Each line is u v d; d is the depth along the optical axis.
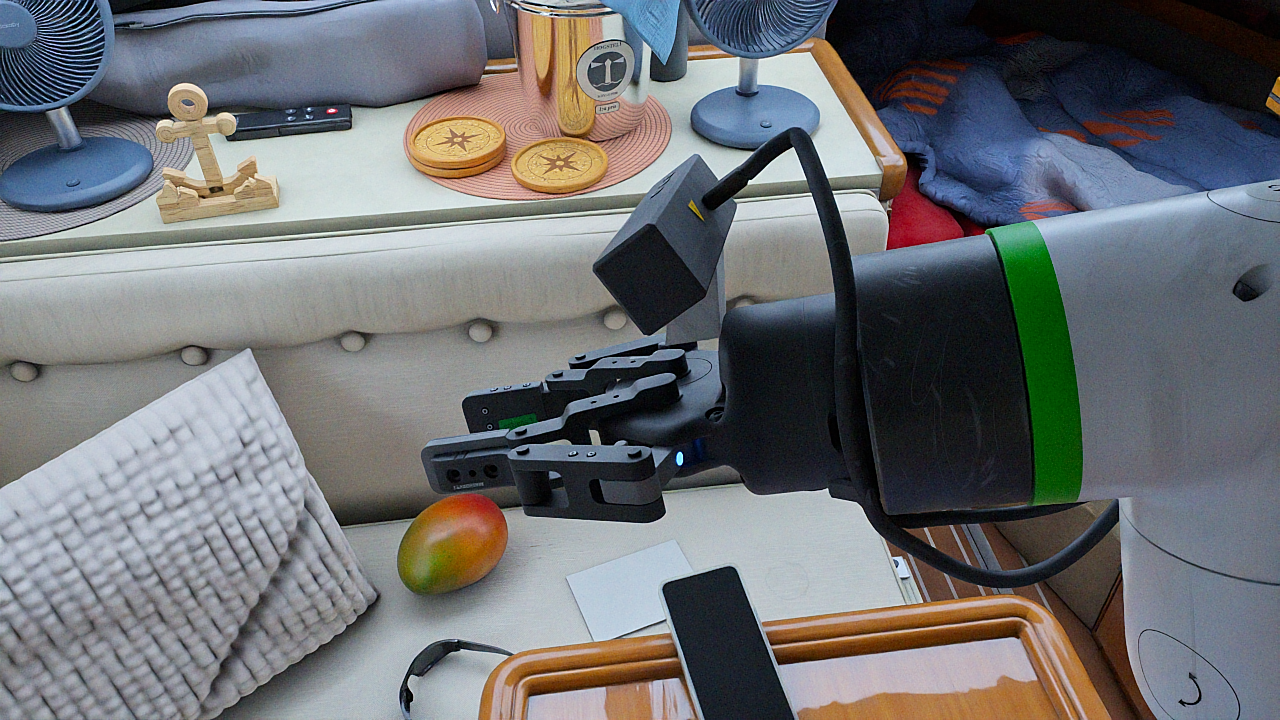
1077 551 0.422
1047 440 0.325
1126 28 2.498
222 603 1.020
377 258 1.092
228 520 1.006
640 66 1.193
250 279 1.079
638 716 0.820
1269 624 0.347
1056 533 1.954
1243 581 0.345
